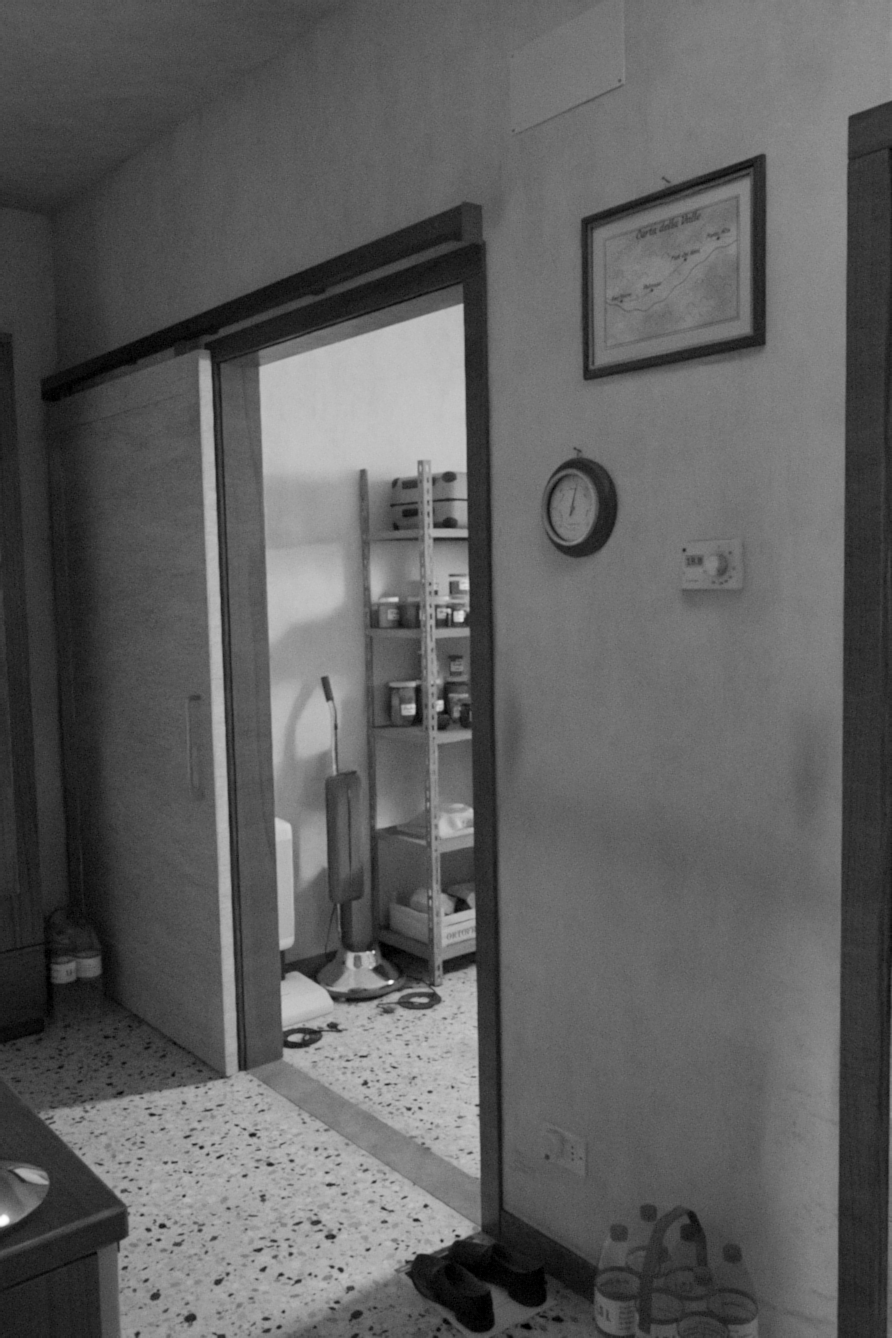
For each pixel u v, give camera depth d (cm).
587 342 211.3
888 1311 179.4
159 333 335.1
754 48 180.8
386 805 438.8
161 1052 356.1
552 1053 234.6
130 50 286.1
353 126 265.7
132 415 355.6
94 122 330.4
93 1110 317.9
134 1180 280.3
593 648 217.4
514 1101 245.2
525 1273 228.6
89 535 389.3
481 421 235.9
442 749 455.4
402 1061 345.7
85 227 390.2
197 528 325.5
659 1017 211.0
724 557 188.9
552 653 226.3
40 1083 335.8
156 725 357.9
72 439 395.1
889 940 174.7
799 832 184.5
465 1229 256.3
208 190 321.5
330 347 411.5
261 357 315.4
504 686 238.2
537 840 233.6
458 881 464.6
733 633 191.9
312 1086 329.7
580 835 223.7
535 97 218.6
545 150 218.0
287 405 401.3
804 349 177.6
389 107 254.6
